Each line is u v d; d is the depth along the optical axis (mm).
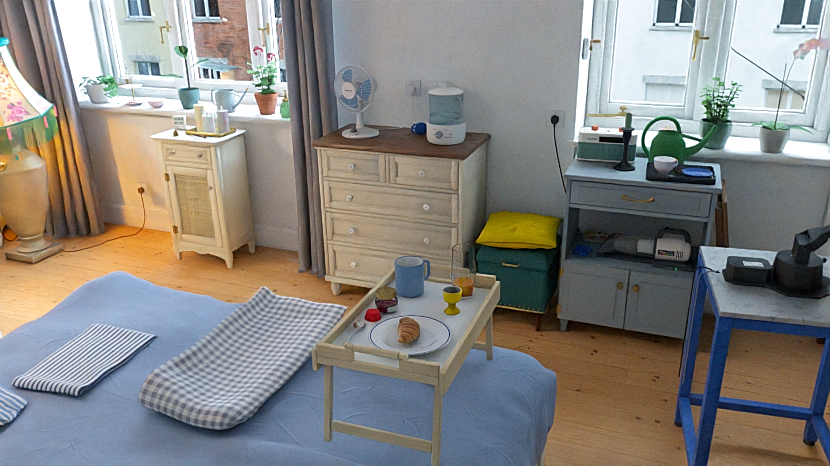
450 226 3169
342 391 1830
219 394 1773
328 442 1636
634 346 3067
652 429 2527
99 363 1948
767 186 3045
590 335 3163
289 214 4091
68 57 4295
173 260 4053
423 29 3318
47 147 4259
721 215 2759
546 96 3210
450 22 3256
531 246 3037
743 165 3051
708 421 2009
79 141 4242
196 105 3768
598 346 3073
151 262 4032
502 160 3404
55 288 3728
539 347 3074
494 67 3254
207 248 3937
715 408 1988
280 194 4063
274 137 3936
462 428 1676
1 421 1730
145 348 2040
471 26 3225
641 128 3400
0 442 1670
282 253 4122
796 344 3058
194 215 3898
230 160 3797
